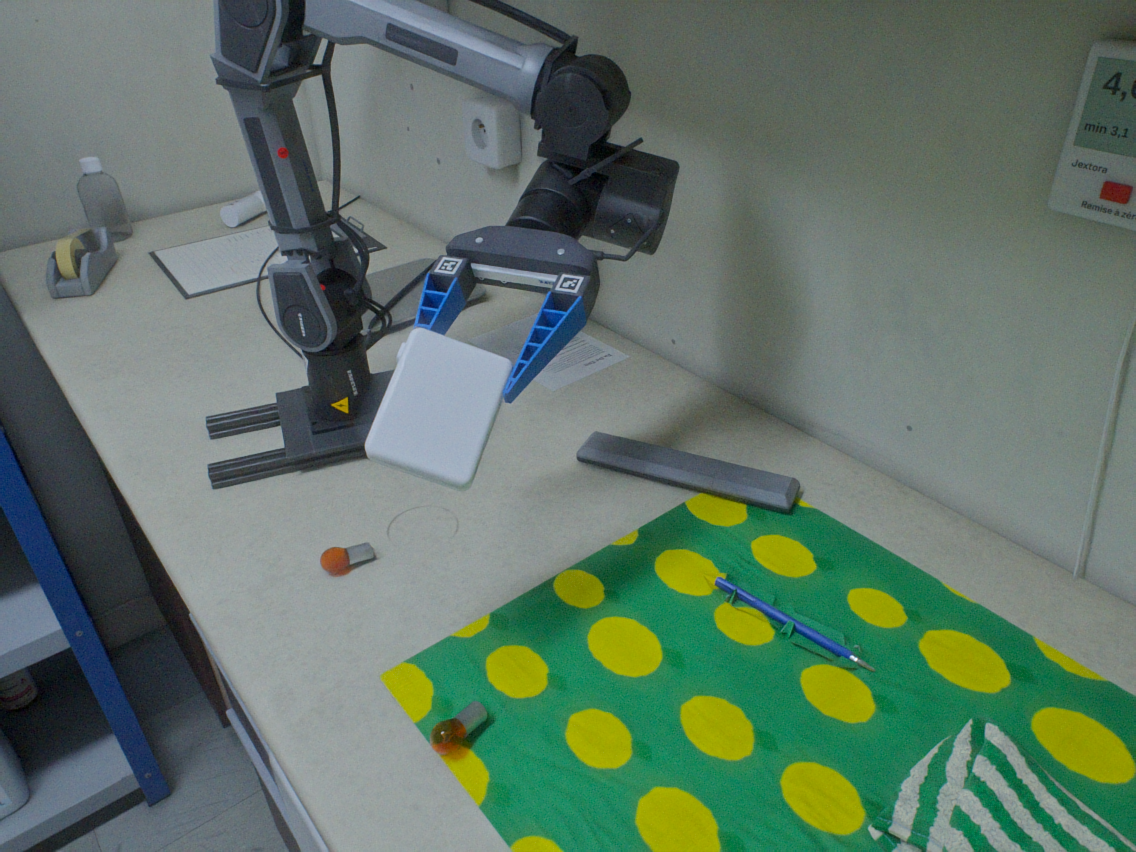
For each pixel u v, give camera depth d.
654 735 0.600
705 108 0.870
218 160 1.591
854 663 0.646
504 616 0.700
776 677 0.642
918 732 0.599
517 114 1.119
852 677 0.640
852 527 0.787
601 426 0.937
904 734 0.598
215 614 0.708
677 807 0.554
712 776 0.573
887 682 0.636
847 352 0.839
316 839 0.606
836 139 0.763
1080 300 0.646
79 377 1.051
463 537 0.785
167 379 1.043
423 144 1.354
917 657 0.655
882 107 0.717
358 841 0.540
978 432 0.756
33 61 1.353
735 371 0.974
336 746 0.599
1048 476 0.718
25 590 1.367
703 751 0.589
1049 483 0.720
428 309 0.634
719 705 0.621
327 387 0.874
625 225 0.689
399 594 0.724
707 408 0.964
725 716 0.613
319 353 0.856
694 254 0.959
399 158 1.435
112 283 1.294
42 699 1.629
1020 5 0.606
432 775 0.578
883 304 0.786
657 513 0.809
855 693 0.628
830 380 0.868
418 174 1.402
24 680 1.590
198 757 1.631
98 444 0.934
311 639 0.683
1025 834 0.500
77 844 1.487
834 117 0.756
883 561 0.746
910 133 0.706
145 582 1.856
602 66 0.656
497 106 1.105
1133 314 0.610
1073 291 0.648
